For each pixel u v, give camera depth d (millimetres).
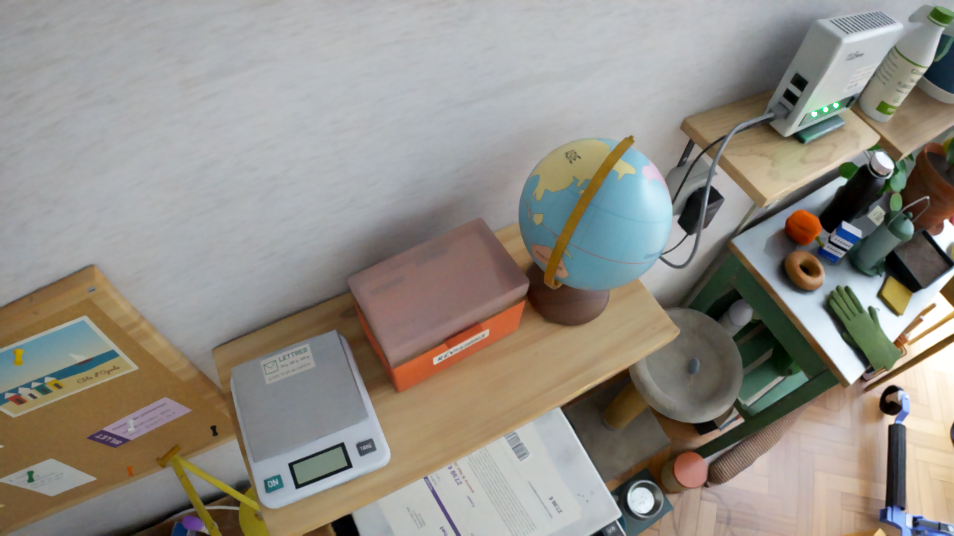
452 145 437
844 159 591
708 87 570
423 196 472
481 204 530
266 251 421
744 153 568
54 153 250
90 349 371
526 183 427
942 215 1065
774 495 1491
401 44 330
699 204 683
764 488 1506
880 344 922
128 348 398
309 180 385
